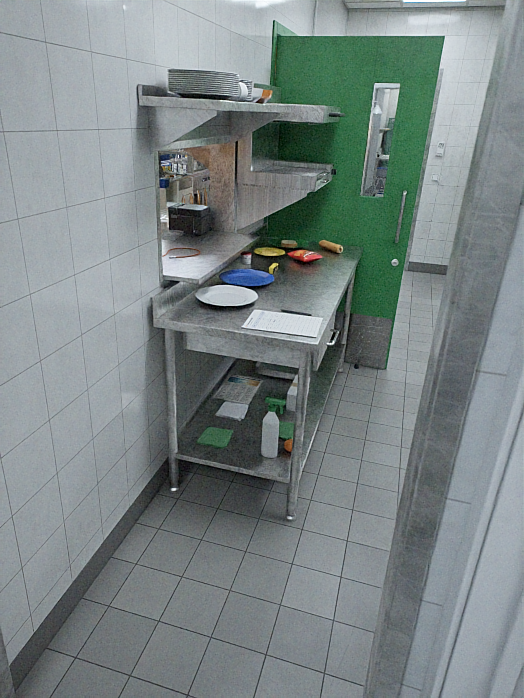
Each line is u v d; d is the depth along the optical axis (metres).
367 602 1.970
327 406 3.260
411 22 5.263
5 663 1.466
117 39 1.603
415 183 3.211
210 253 2.497
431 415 0.667
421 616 0.820
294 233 3.574
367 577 2.074
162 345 2.261
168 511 2.356
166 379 2.220
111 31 1.568
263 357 2.135
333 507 2.428
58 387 1.582
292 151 3.366
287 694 1.654
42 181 1.375
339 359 3.374
